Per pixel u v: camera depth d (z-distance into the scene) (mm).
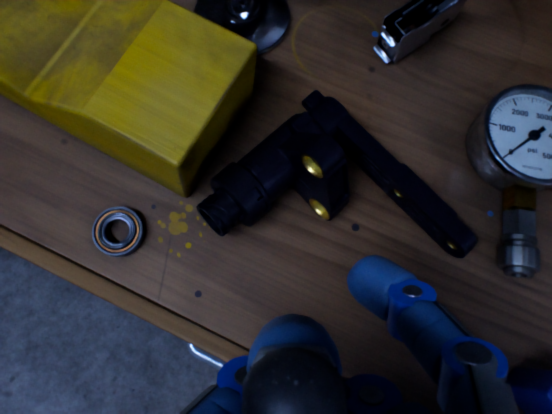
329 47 355
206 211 282
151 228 311
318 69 349
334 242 311
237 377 138
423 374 288
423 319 157
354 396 130
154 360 1131
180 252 307
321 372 82
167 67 276
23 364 1120
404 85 347
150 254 306
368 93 345
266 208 292
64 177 320
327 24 361
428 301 164
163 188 319
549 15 369
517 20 367
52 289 1173
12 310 1156
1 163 321
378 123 338
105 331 1147
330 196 284
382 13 366
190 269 304
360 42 357
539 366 292
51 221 310
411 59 354
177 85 273
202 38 283
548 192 326
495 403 123
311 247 310
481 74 352
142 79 274
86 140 317
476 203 322
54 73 303
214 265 305
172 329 292
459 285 305
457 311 300
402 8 322
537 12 370
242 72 281
